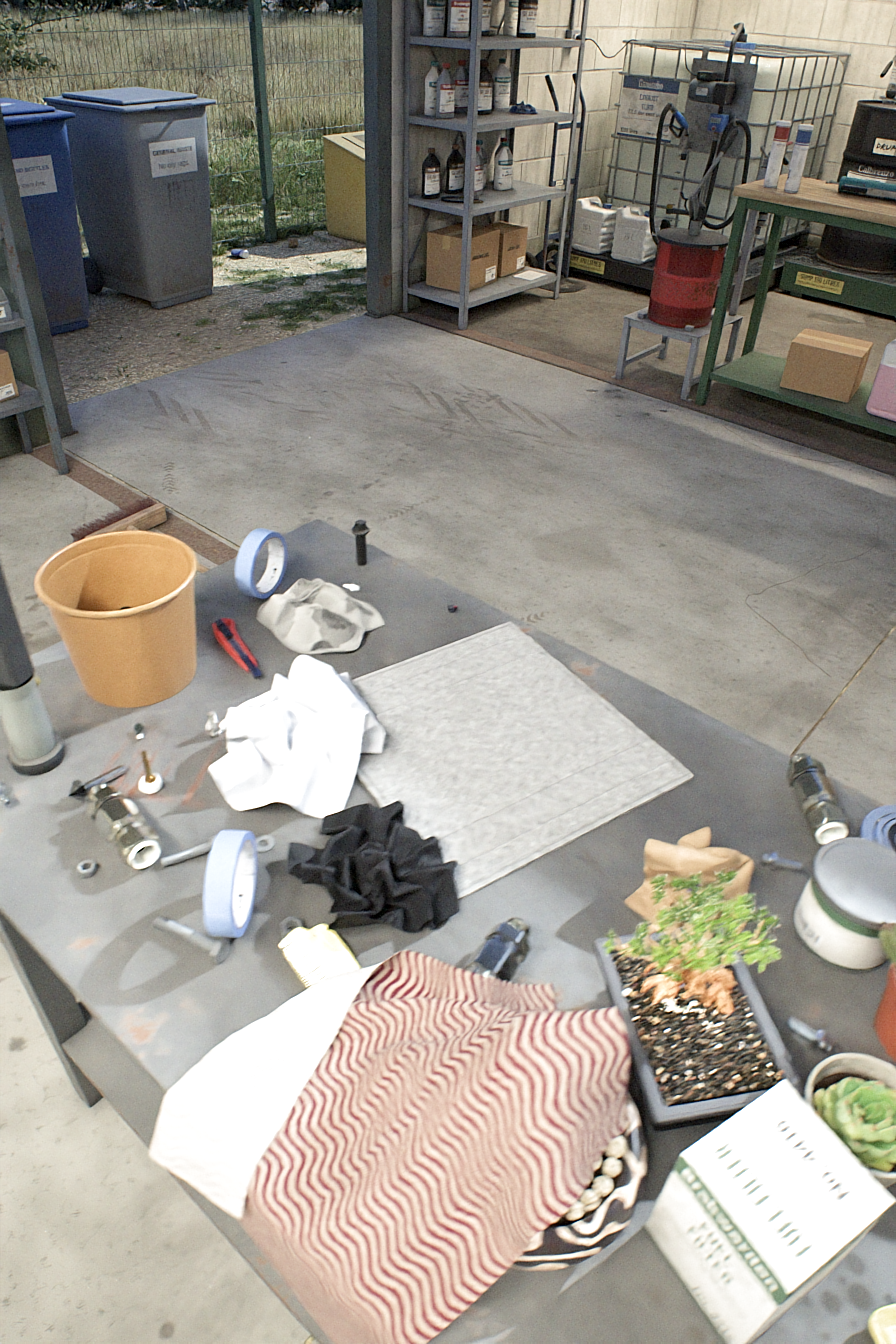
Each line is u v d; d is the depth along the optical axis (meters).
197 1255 1.332
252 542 1.187
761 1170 0.546
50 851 0.884
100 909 0.833
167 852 0.889
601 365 4.445
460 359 4.435
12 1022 1.616
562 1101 0.554
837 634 2.685
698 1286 0.589
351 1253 0.601
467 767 0.993
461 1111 0.584
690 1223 0.571
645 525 3.169
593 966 0.805
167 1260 1.325
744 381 3.907
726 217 5.218
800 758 0.983
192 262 4.937
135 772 0.974
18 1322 1.250
